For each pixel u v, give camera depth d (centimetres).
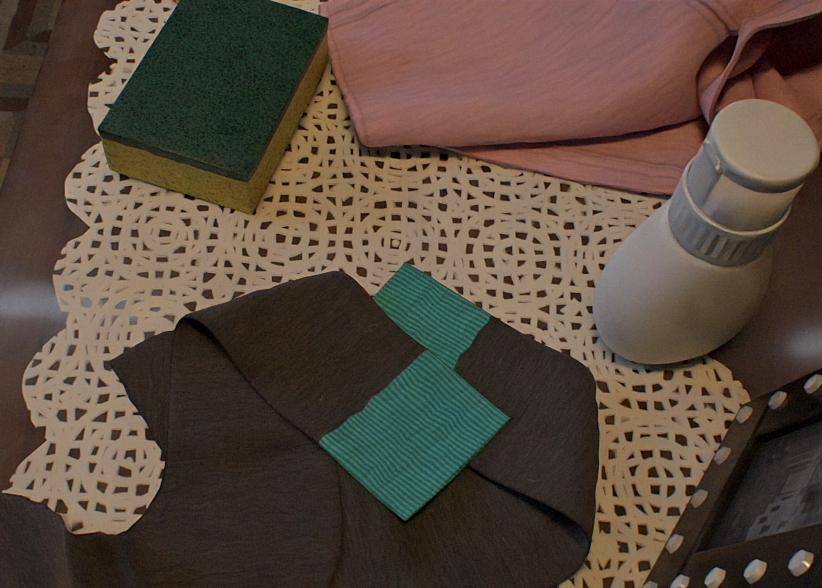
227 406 37.2
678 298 35.1
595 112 44.0
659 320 36.2
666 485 37.4
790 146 30.4
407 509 35.1
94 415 37.7
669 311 35.7
